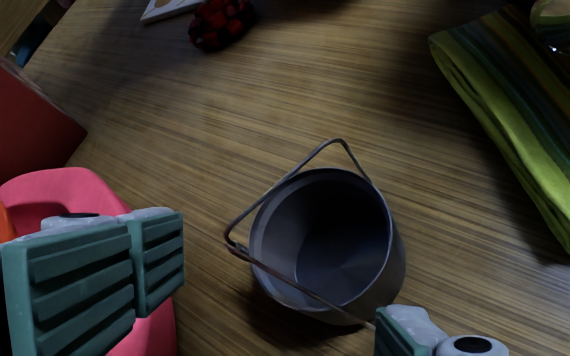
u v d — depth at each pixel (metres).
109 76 0.392
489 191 0.189
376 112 0.238
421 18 0.257
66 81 0.435
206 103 0.305
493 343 0.070
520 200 0.180
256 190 0.249
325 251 0.210
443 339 0.077
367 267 0.197
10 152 0.307
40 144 0.327
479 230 0.183
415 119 0.225
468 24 0.222
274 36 0.309
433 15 0.254
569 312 0.149
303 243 0.217
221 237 0.244
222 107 0.296
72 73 0.438
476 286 0.173
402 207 0.206
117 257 0.062
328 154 0.239
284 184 0.179
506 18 0.213
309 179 0.180
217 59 0.325
